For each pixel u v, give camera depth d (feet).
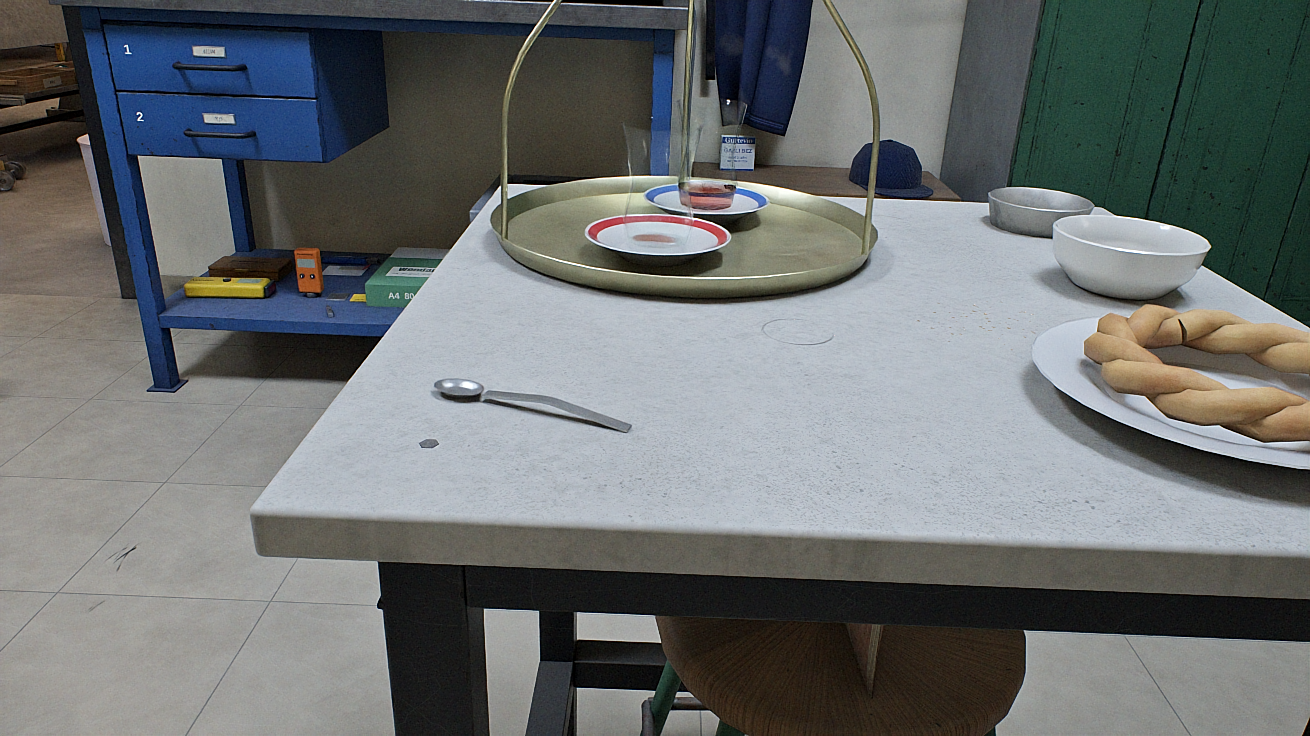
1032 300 2.130
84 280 8.995
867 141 7.884
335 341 7.832
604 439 1.440
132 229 6.376
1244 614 1.388
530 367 1.681
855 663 2.289
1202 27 5.919
